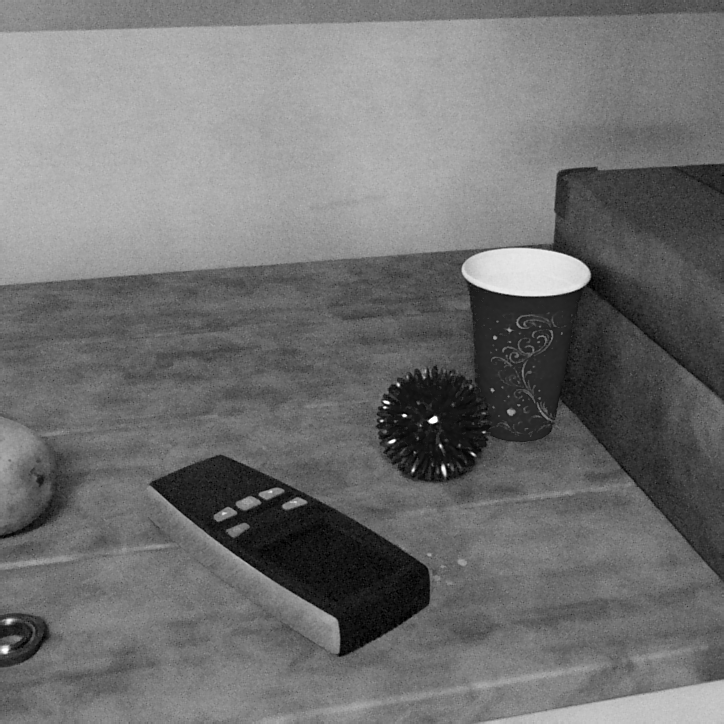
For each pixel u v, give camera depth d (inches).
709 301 23.12
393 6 38.62
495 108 41.51
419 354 34.28
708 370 23.40
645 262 25.70
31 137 37.90
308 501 24.74
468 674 21.10
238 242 41.13
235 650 21.67
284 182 40.66
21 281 39.74
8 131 37.64
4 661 21.10
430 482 27.41
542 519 25.96
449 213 42.71
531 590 23.49
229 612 22.74
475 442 26.49
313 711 20.20
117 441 29.15
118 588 23.44
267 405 31.10
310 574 22.51
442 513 26.16
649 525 25.77
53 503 26.40
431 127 41.20
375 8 38.55
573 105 42.21
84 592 23.30
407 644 21.87
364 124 40.53
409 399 26.27
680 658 21.83
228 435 29.50
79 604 22.94
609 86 42.27
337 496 26.79
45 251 39.53
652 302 25.54
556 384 28.79
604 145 43.17
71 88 37.59
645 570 24.17
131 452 28.64
